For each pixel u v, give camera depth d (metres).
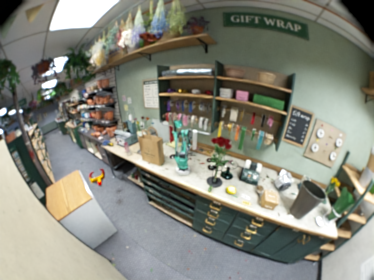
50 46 0.611
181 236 1.553
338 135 0.617
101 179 2.478
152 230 1.619
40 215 0.362
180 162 1.198
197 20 0.740
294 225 0.686
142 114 2.043
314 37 0.321
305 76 0.638
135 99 1.956
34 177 1.390
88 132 2.993
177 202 1.525
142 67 1.555
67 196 1.071
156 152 1.299
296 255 0.805
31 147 1.218
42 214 0.394
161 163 1.404
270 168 1.311
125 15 0.732
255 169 1.191
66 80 3.102
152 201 1.946
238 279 0.985
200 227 1.445
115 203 1.979
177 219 1.785
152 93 1.708
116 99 2.198
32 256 0.121
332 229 0.495
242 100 1.014
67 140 4.611
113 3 0.439
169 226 1.684
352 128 0.455
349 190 0.607
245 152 1.425
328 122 0.669
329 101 0.573
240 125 1.186
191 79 1.313
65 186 1.197
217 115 1.298
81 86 2.860
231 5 0.565
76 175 1.391
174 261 1.254
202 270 1.146
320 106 0.670
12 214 0.132
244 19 0.624
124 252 1.297
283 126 0.864
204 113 1.460
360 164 0.448
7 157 0.209
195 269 1.162
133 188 2.304
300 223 0.682
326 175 0.864
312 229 0.595
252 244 1.096
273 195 0.865
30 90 1.701
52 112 6.469
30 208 0.289
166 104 1.577
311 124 0.808
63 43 0.752
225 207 1.044
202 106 1.279
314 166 0.949
